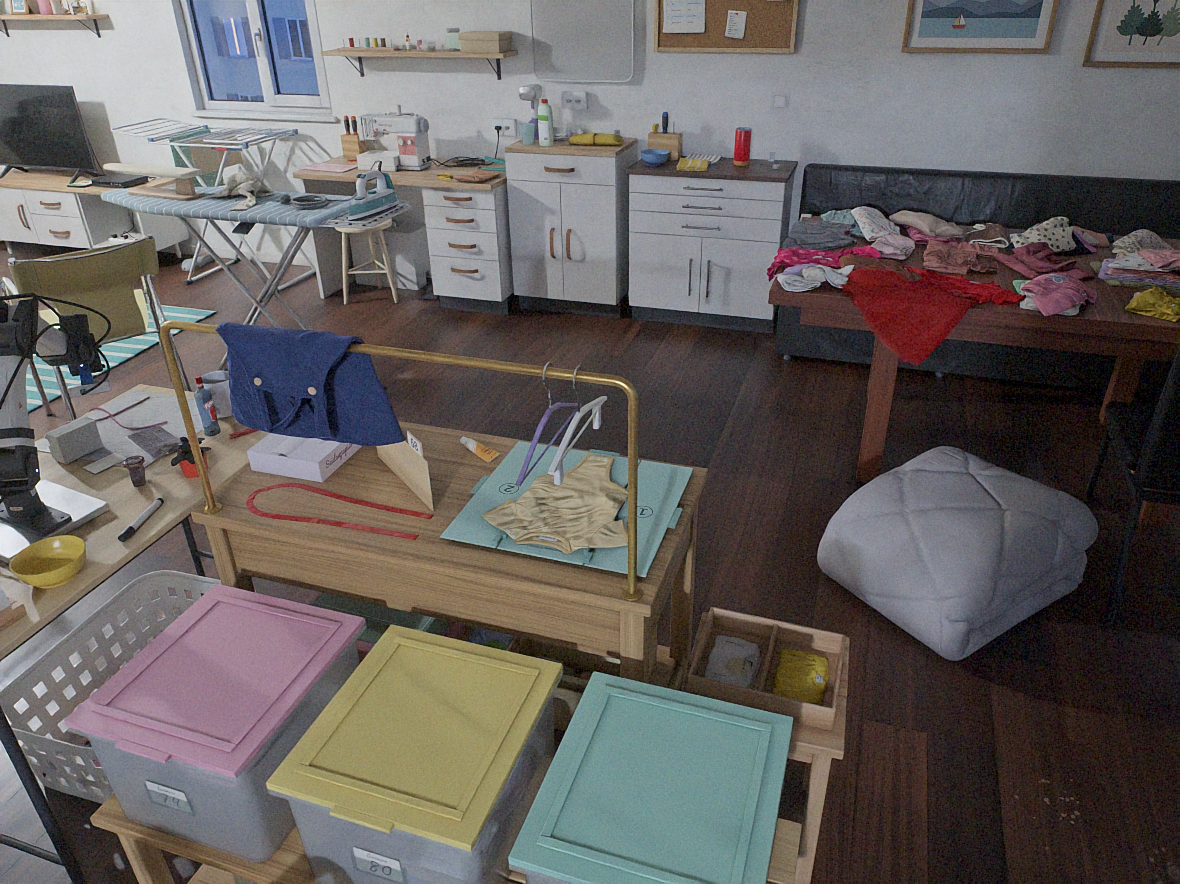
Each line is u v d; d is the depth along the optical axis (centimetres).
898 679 234.2
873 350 372.1
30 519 176.7
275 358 147.1
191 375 417.7
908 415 367.6
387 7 469.1
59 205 557.9
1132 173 393.3
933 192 409.2
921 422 361.9
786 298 288.2
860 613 257.9
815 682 171.0
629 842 120.0
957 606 228.7
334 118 507.7
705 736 136.0
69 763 195.5
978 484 257.6
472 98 477.6
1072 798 200.2
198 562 265.6
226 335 149.1
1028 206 398.5
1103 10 367.9
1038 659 239.8
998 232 331.3
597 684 146.2
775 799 125.6
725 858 117.6
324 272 506.7
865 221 337.9
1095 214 391.3
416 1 462.4
